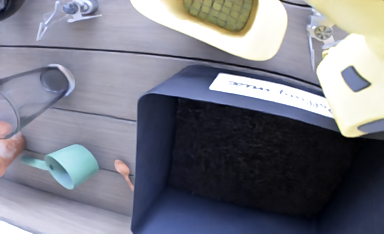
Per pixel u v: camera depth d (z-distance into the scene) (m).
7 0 0.378
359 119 0.118
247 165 0.372
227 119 0.373
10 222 0.628
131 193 0.562
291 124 0.306
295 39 0.272
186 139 0.413
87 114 0.516
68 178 0.565
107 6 0.392
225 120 0.389
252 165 0.373
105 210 0.625
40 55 0.496
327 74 0.144
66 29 0.445
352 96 0.122
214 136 0.380
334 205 0.278
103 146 0.535
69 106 0.524
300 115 0.213
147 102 0.305
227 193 0.415
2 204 0.664
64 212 0.629
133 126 0.482
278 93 0.266
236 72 0.339
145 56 0.408
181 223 0.402
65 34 0.451
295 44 0.277
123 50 0.420
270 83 0.298
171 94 0.265
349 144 0.252
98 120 0.510
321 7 0.077
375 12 0.068
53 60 0.489
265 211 0.386
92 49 0.451
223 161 0.392
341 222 0.249
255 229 0.361
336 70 0.134
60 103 0.531
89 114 0.514
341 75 0.129
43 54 0.492
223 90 0.272
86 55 0.454
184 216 0.413
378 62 0.112
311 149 0.299
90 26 0.423
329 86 0.143
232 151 0.383
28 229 0.606
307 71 0.285
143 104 0.298
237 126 0.373
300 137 0.312
